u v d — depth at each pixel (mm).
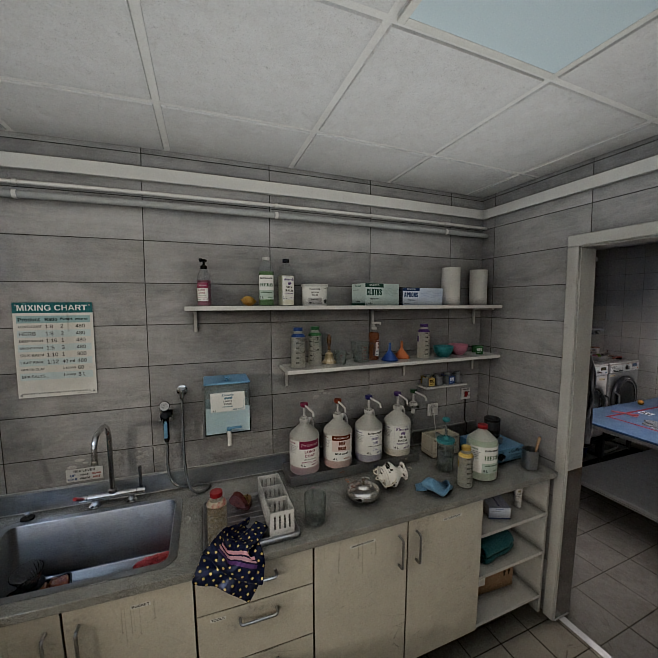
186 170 1576
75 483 1504
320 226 1839
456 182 1940
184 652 1150
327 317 1894
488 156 1587
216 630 1187
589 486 2860
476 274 2120
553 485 1823
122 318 1526
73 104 1146
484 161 1645
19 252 1368
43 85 1046
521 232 1983
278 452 1849
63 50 892
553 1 737
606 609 1893
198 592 1153
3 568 1260
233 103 1163
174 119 1260
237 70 993
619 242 1514
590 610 1891
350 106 1185
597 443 3689
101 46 883
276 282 1774
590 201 1615
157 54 920
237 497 1414
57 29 820
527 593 1893
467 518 1595
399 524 1448
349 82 1062
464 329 2264
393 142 1456
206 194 1616
